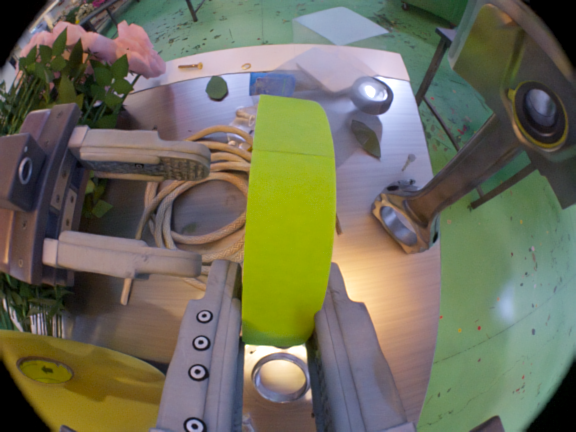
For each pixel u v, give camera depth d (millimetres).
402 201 202
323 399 58
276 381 232
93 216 313
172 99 365
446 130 1125
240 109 317
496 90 51
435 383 852
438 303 241
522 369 726
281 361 239
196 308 65
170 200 287
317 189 66
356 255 268
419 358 224
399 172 293
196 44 1700
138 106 373
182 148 105
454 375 846
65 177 86
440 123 1154
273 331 75
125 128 359
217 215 294
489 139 88
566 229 942
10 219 52
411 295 248
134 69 297
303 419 213
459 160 116
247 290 66
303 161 68
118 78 259
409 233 252
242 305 67
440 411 782
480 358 844
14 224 54
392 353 230
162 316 262
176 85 376
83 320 262
